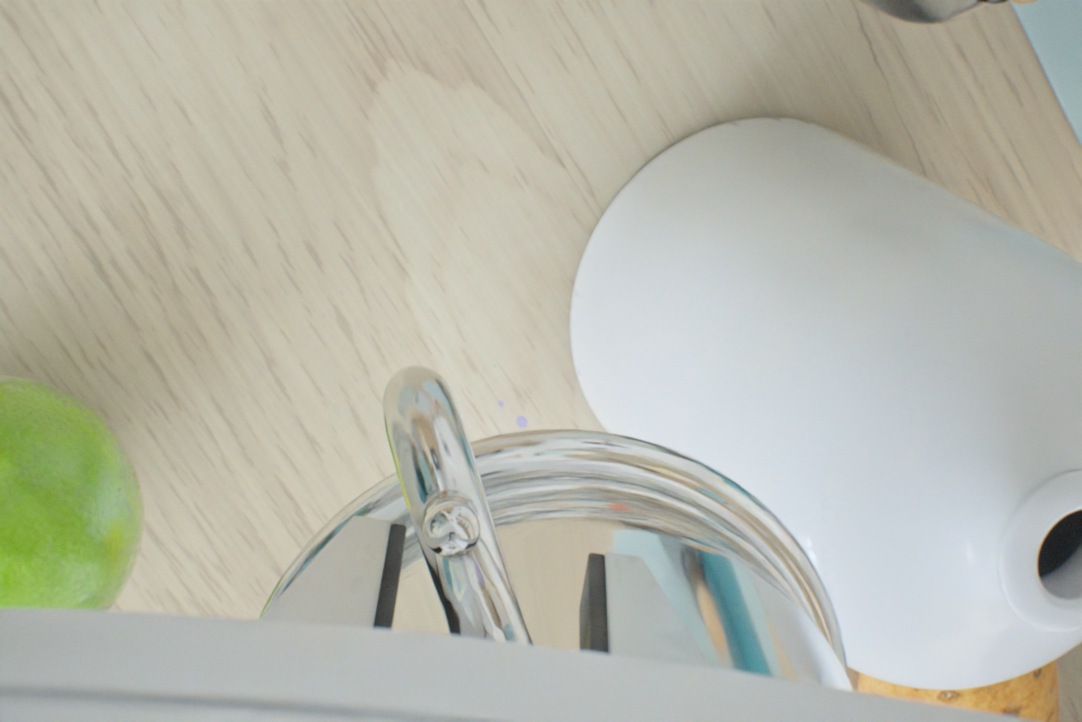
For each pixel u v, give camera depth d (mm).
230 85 543
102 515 505
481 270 577
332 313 568
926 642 494
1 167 532
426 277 573
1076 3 605
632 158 581
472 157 567
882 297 485
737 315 513
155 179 544
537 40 563
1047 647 506
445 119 562
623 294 559
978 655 499
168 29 534
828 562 486
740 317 511
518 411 593
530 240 579
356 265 566
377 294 570
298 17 543
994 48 603
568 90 570
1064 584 481
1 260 539
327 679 71
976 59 602
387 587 283
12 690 69
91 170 539
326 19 545
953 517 478
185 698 69
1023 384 479
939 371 476
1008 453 476
